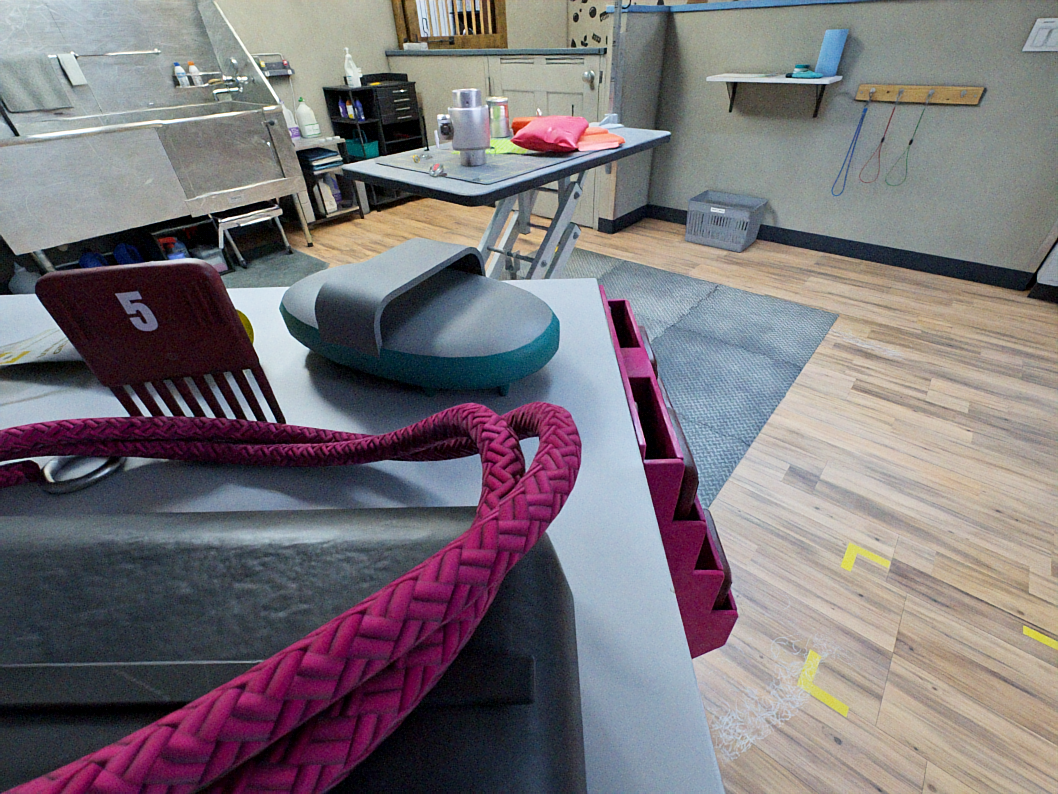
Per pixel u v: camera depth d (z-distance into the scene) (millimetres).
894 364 2014
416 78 3857
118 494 162
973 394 1839
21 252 2288
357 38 3720
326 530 86
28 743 60
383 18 3811
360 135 3618
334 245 3384
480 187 1083
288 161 3031
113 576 78
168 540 85
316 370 220
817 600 1201
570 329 243
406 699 57
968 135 2363
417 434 128
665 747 101
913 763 933
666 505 200
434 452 146
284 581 77
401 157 1365
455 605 58
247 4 3131
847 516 1403
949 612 1167
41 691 63
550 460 78
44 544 85
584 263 2962
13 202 2208
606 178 3212
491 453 87
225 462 168
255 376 171
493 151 1389
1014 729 972
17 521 92
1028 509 1404
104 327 148
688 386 1916
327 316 188
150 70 2862
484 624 71
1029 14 2066
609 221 3358
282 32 3335
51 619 73
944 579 1236
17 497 163
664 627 121
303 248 3353
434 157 1351
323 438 167
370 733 54
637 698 108
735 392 1876
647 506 152
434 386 187
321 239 3494
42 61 2491
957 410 1767
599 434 179
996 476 1508
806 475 1534
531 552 83
